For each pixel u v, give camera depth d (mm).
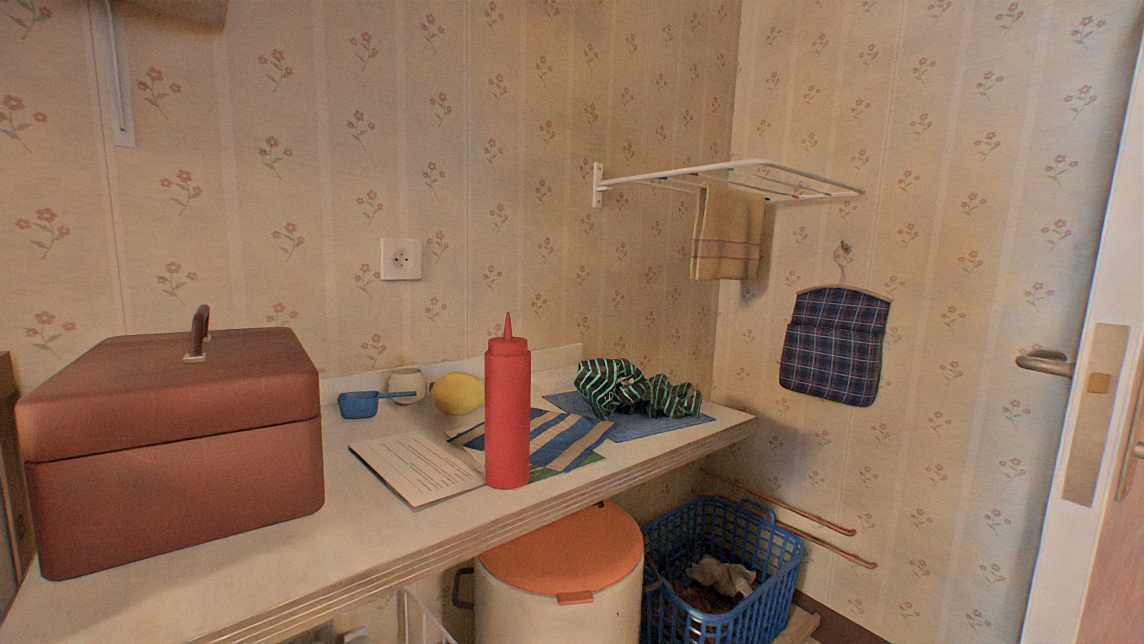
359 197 816
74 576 379
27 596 361
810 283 1352
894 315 1196
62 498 368
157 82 633
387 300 871
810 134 1323
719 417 816
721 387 1608
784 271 1409
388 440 662
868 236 1228
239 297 724
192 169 668
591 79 1111
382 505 504
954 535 1131
